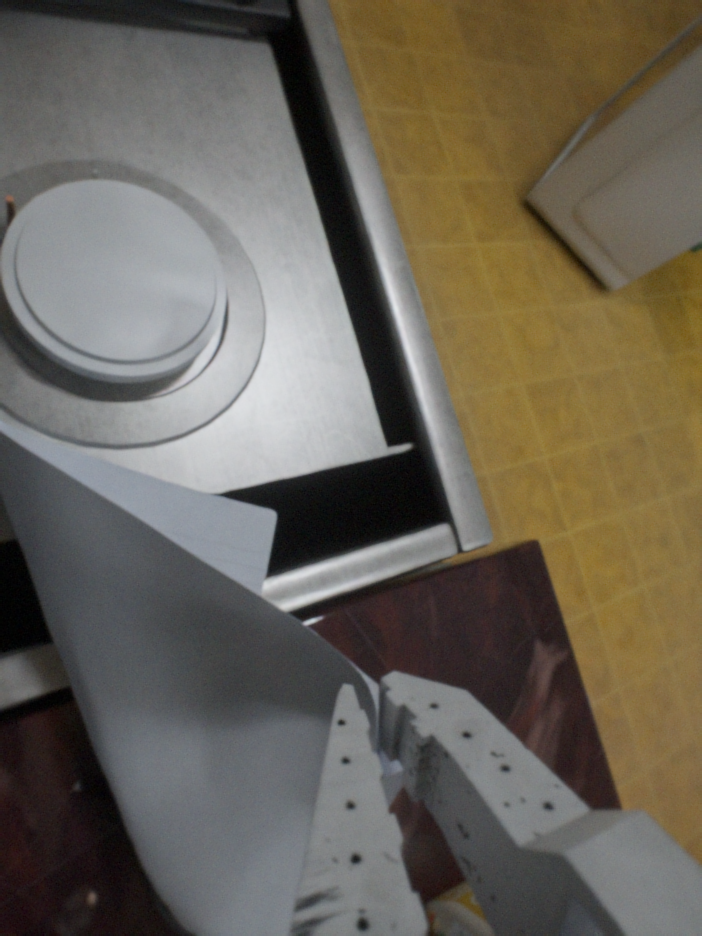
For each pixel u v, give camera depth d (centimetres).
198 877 19.4
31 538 19.4
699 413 186.9
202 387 27.8
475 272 160.1
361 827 10.1
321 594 26.8
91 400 25.6
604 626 150.9
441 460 31.2
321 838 9.9
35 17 28.9
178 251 26.5
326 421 30.6
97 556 17.6
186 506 26.4
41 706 22.4
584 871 8.4
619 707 147.1
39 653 21.8
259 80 33.7
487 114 177.0
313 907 8.8
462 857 11.5
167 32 31.9
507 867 10.1
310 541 28.7
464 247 160.5
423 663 28.1
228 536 26.4
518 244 169.7
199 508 26.6
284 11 33.4
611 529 159.6
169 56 31.6
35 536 19.2
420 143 162.5
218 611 15.7
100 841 21.2
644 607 158.2
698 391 189.2
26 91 27.9
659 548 165.6
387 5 169.8
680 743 152.8
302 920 8.6
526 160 179.6
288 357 30.5
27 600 23.3
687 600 165.7
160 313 25.5
